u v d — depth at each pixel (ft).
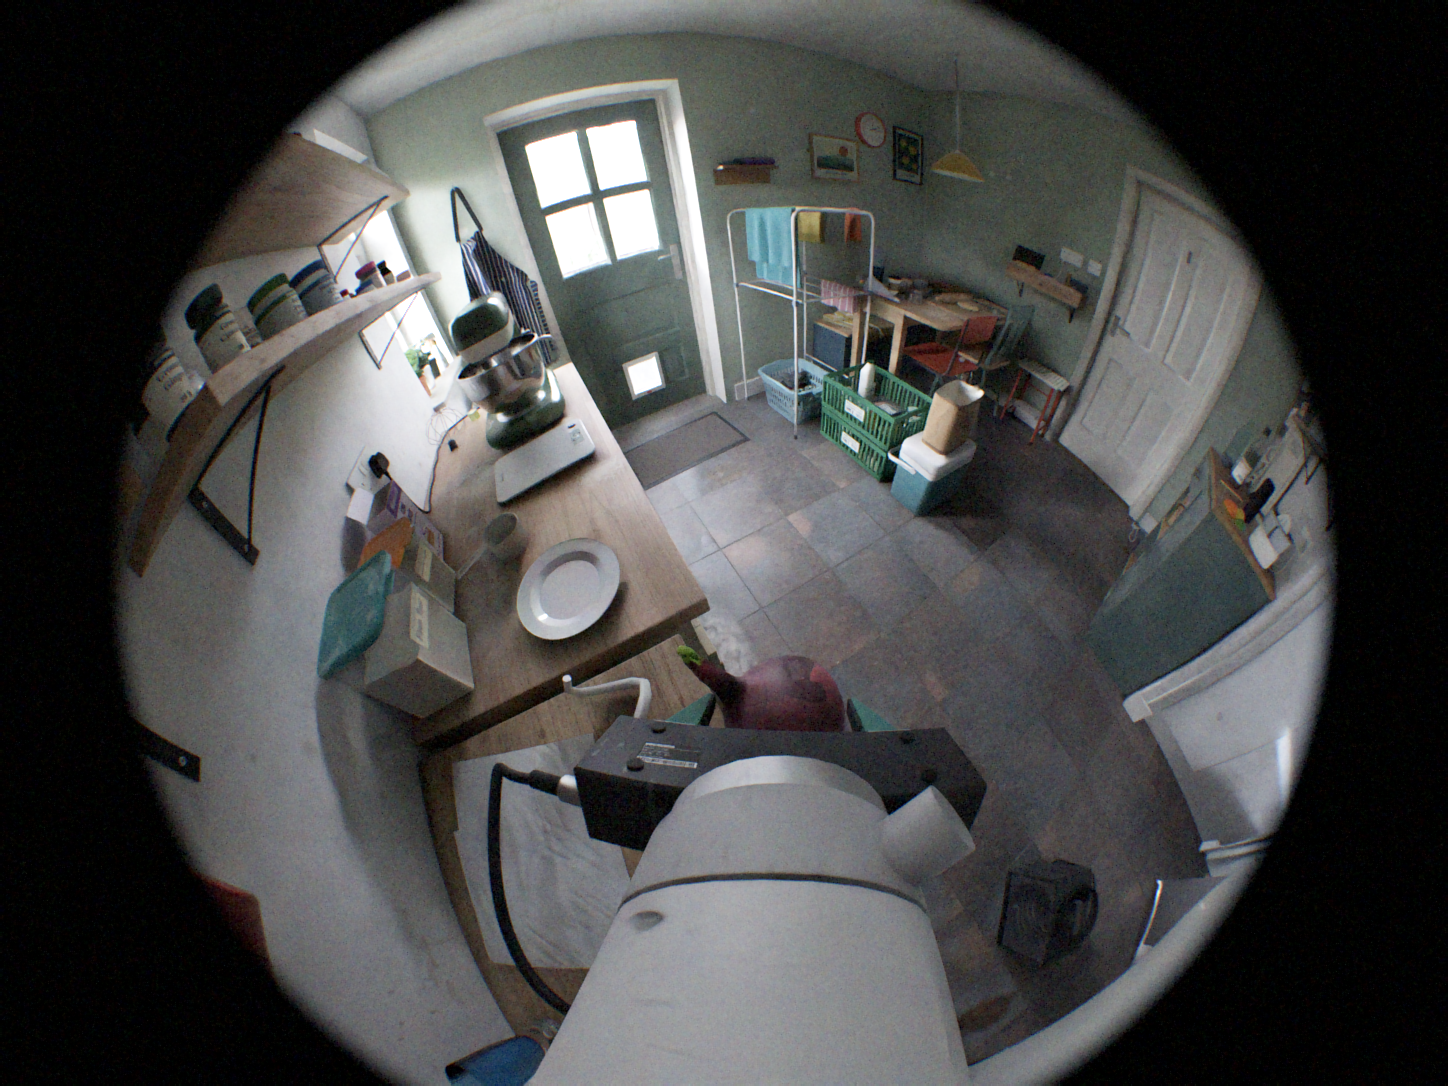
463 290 3.522
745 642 4.476
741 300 5.915
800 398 6.291
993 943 1.797
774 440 6.670
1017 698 3.464
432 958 0.488
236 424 0.342
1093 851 1.980
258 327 0.342
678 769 0.353
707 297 5.777
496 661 1.419
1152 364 2.913
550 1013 0.530
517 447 2.413
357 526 1.372
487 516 1.999
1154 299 2.131
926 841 0.165
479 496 2.140
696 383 7.666
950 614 4.282
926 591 4.529
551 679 1.360
